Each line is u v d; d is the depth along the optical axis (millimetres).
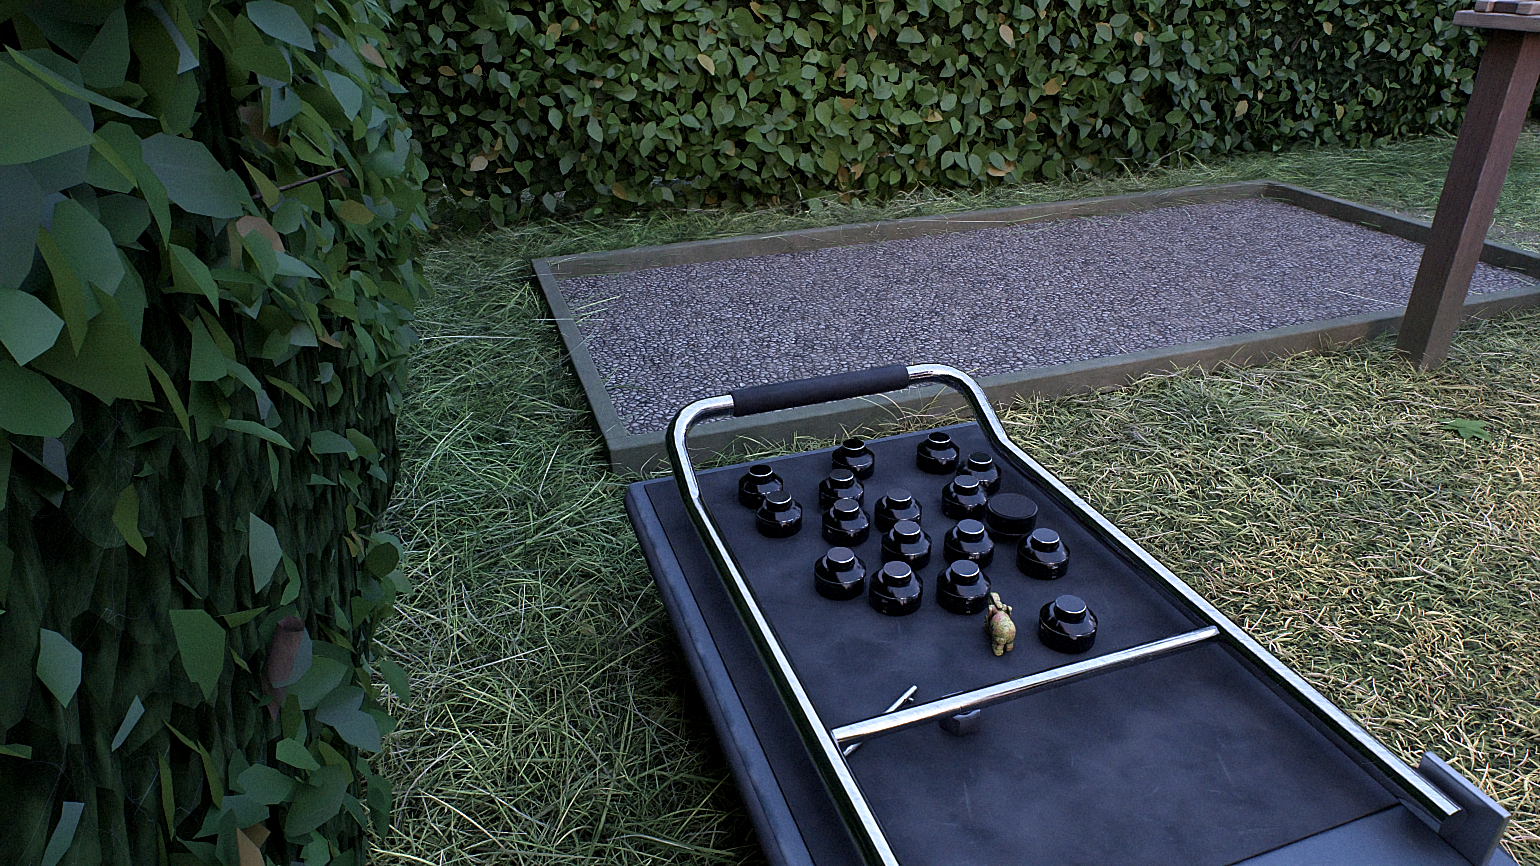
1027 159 2823
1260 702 788
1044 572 934
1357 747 695
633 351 1868
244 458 532
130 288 278
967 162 2753
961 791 711
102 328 247
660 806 880
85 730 294
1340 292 2114
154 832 341
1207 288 2148
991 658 840
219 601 450
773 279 2244
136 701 340
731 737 770
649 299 2132
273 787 422
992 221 2430
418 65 2228
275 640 489
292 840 467
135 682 343
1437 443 1520
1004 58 2678
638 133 2421
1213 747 746
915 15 2562
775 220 2665
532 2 2275
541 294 2113
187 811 366
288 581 585
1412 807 658
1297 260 2319
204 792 383
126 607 345
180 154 366
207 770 386
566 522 1304
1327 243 2441
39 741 254
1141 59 2850
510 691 1035
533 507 1347
